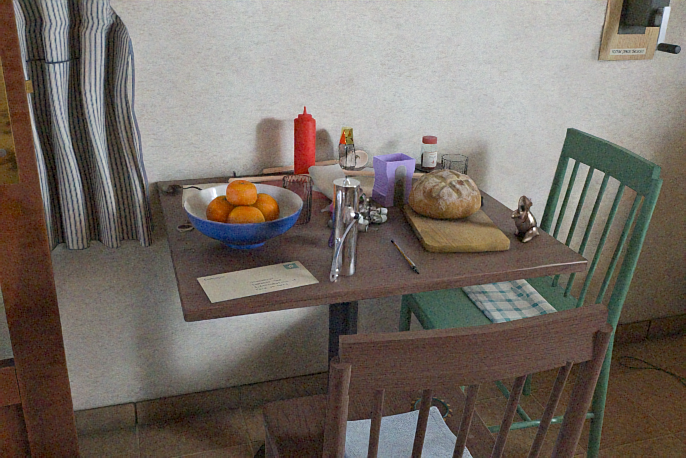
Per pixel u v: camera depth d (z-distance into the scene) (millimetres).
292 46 1733
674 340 2536
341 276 1263
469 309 1770
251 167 1820
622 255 2354
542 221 1963
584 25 1972
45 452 1462
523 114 2020
